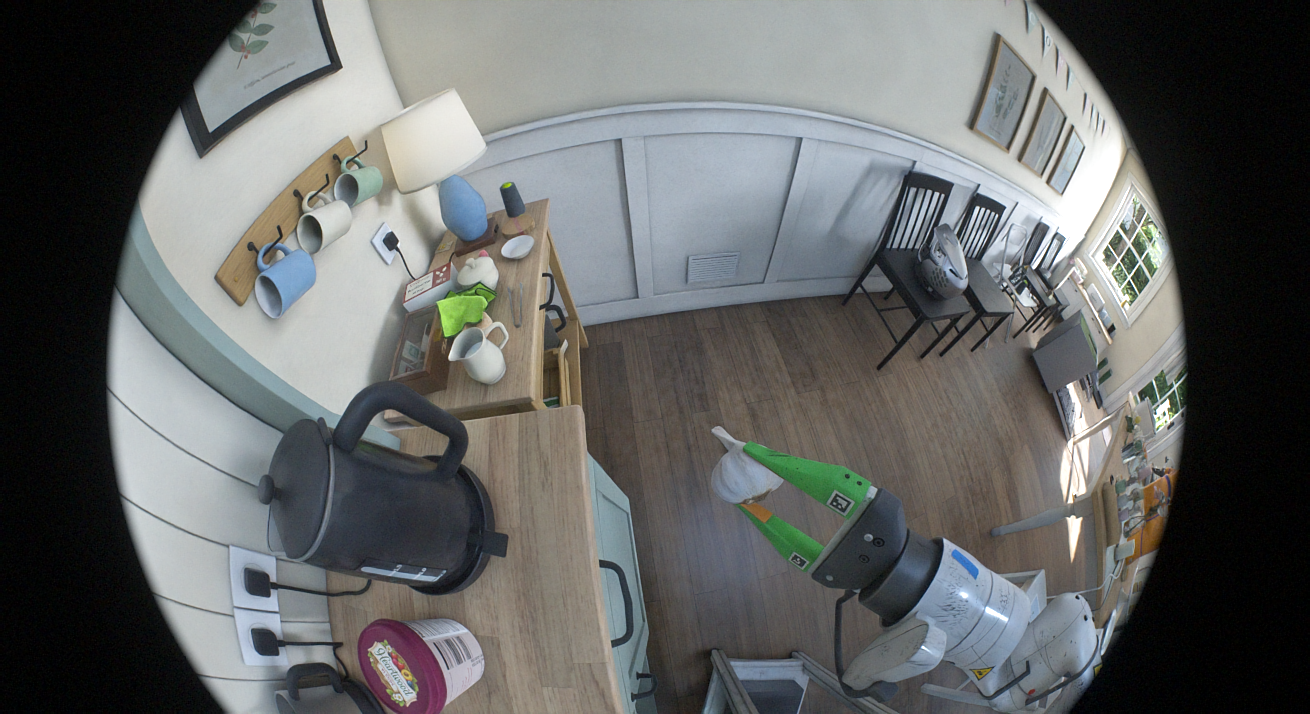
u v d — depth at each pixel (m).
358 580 0.275
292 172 0.251
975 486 1.017
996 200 0.934
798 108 0.737
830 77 0.627
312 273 0.309
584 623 0.272
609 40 0.544
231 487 0.146
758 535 1.080
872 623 0.828
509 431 0.386
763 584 0.985
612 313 1.554
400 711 0.123
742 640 0.883
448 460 0.300
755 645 0.866
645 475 1.227
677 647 0.890
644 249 1.240
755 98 0.728
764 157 0.923
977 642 0.072
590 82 0.652
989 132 0.591
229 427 0.163
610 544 0.610
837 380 1.376
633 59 0.605
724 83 0.685
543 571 0.301
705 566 1.040
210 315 0.139
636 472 1.234
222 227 0.131
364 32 0.245
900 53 0.466
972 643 0.074
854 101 0.690
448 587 0.271
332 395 0.411
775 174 0.986
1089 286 0.941
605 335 1.569
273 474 0.133
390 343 0.608
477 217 0.708
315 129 0.267
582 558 0.308
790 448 1.238
